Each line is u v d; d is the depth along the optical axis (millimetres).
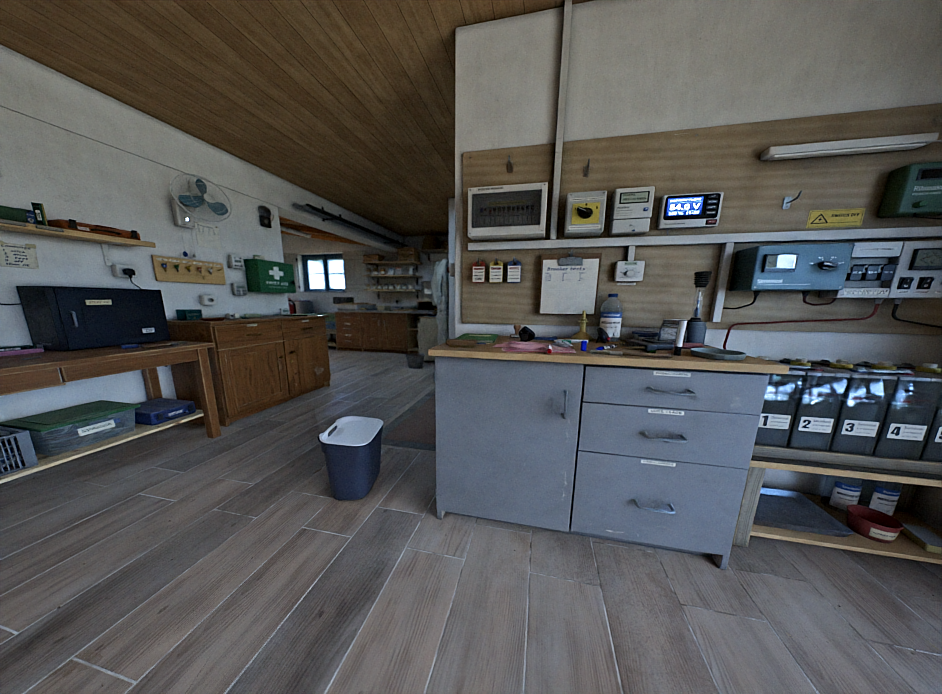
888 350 1034
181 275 1885
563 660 663
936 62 880
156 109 1648
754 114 993
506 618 750
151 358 1416
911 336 1014
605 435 875
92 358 1201
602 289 1187
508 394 916
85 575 855
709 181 1044
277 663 652
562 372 867
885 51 899
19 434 1106
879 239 975
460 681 624
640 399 834
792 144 977
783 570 892
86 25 1144
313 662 655
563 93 1079
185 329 1781
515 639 703
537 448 929
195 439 1691
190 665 648
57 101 1384
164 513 1106
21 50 1263
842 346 1061
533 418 913
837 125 945
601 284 1184
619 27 1027
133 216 1662
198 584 832
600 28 1039
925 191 884
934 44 874
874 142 901
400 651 677
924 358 1017
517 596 806
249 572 870
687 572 882
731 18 960
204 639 697
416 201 3129
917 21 873
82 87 1455
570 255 1153
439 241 4579
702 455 827
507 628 727
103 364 1261
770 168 1001
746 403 778
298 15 1097
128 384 1683
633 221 1070
